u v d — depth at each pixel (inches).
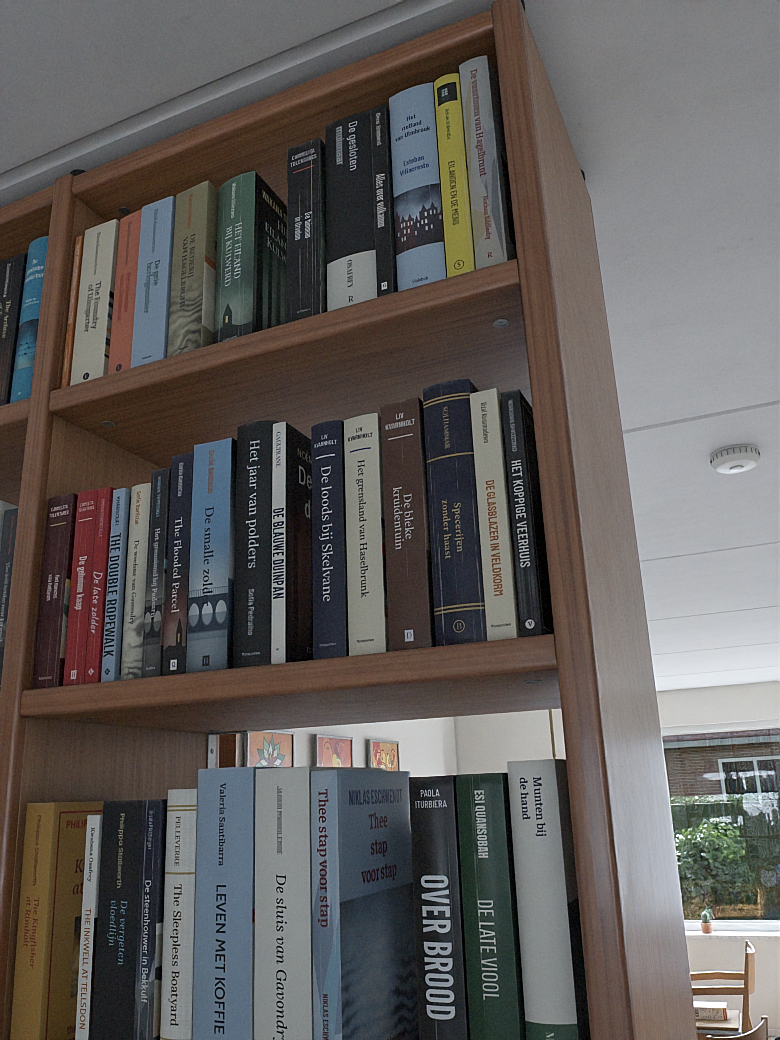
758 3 33.15
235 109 37.62
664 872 29.78
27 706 32.10
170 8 32.53
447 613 26.54
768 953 252.57
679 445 77.49
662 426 73.23
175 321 34.91
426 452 28.54
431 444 28.46
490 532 26.55
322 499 29.39
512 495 26.70
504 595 25.81
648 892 26.09
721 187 43.75
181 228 36.29
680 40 34.82
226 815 27.68
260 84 36.33
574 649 24.04
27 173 41.05
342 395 35.71
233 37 33.96
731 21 33.96
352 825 26.97
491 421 27.58
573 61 35.73
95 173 39.20
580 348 30.93
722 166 42.23
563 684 23.91
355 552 28.39
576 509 25.19
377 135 33.04
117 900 28.70
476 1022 22.91
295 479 31.20
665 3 33.09
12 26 32.92
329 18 33.29
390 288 30.79
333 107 35.26
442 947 23.71
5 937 29.88
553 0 32.84
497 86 32.80
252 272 34.27
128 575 32.48
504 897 23.53
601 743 23.11
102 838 29.65
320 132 36.59
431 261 30.57
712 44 35.04
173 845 28.23
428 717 38.30
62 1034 29.44
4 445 39.24
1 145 39.00
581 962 23.49
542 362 26.88
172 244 36.50
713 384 65.76
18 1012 29.21
